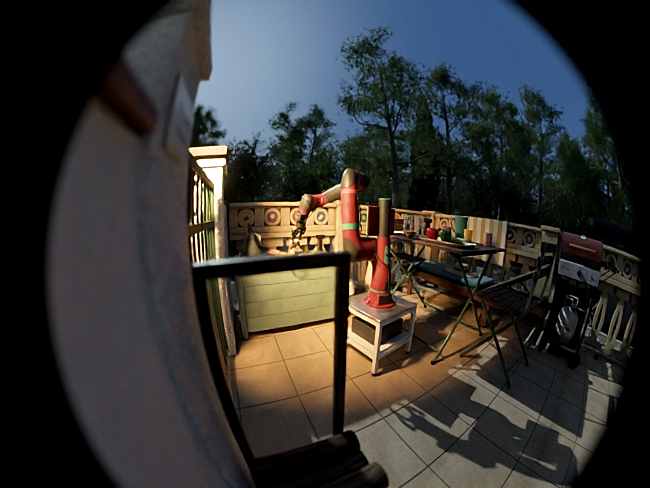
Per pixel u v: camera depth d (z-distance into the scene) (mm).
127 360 104
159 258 190
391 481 593
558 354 1116
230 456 337
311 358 1387
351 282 1910
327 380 1190
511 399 875
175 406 181
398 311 1259
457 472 570
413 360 1374
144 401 113
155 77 110
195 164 514
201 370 324
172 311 224
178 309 251
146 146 134
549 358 1111
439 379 1166
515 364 1167
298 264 374
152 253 169
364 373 1260
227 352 1177
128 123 91
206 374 357
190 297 332
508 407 827
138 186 140
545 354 1174
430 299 2482
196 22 118
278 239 2030
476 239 2316
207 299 307
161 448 109
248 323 1515
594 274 752
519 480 404
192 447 184
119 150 89
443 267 2484
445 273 2206
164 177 193
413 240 1371
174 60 120
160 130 151
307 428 851
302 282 1664
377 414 946
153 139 139
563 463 322
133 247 139
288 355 1399
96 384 54
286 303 1635
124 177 107
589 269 797
